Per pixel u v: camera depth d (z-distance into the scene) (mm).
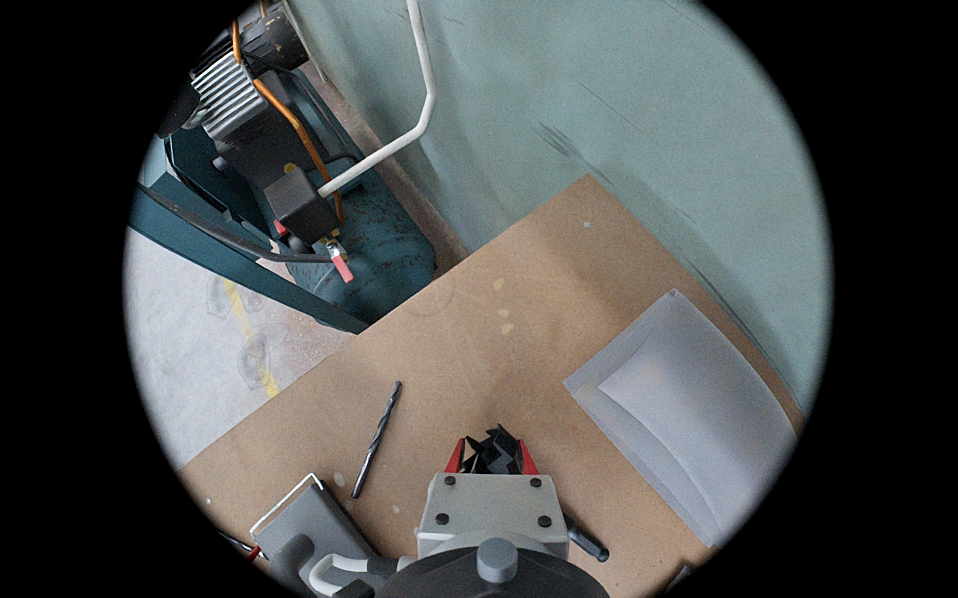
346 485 263
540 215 338
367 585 99
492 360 292
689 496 227
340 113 1567
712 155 214
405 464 267
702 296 299
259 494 262
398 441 274
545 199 479
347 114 1556
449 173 832
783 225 193
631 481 251
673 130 230
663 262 313
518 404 278
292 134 633
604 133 296
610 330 294
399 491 260
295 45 764
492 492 148
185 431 1085
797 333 225
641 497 246
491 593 68
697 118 206
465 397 283
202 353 1189
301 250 608
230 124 456
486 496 144
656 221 308
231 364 1168
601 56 242
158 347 1209
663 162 258
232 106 445
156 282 1320
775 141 165
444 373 291
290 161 679
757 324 263
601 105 277
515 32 305
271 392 1125
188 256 300
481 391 284
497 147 509
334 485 263
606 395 266
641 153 273
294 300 486
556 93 317
